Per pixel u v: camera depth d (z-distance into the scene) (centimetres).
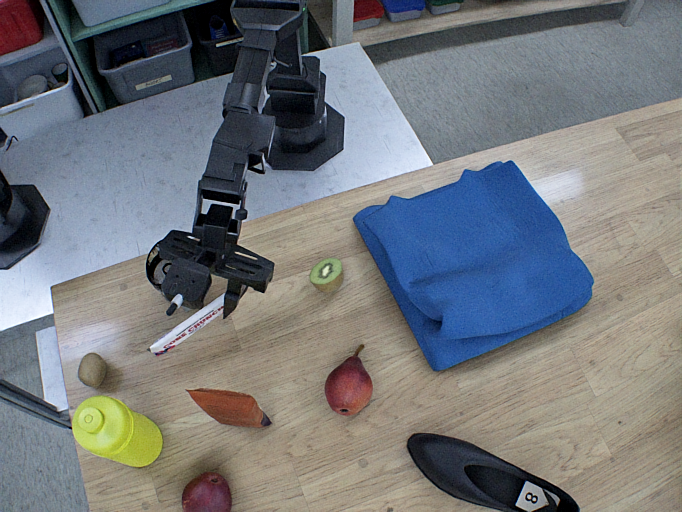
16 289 94.6
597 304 82.4
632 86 227.8
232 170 60.6
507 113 215.8
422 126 211.1
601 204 91.6
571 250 78.8
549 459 71.1
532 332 80.2
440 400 75.3
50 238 99.9
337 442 72.4
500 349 78.9
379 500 68.7
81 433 56.5
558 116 216.2
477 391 75.9
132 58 207.9
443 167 94.6
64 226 101.3
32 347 165.8
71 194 104.9
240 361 77.7
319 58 123.5
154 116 114.7
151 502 67.8
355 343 79.3
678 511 66.7
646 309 82.0
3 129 188.6
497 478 66.5
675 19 256.9
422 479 70.1
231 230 62.3
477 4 226.9
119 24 169.1
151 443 66.8
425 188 92.4
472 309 73.9
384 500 68.7
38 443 151.0
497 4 227.6
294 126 102.6
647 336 79.8
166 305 81.7
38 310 92.7
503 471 67.0
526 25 245.2
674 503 67.3
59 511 141.7
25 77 210.0
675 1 265.7
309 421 73.8
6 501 141.9
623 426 73.0
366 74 121.1
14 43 161.0
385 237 82.1
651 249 87.4
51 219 102.0
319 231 88.1
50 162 108.9
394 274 79.3
